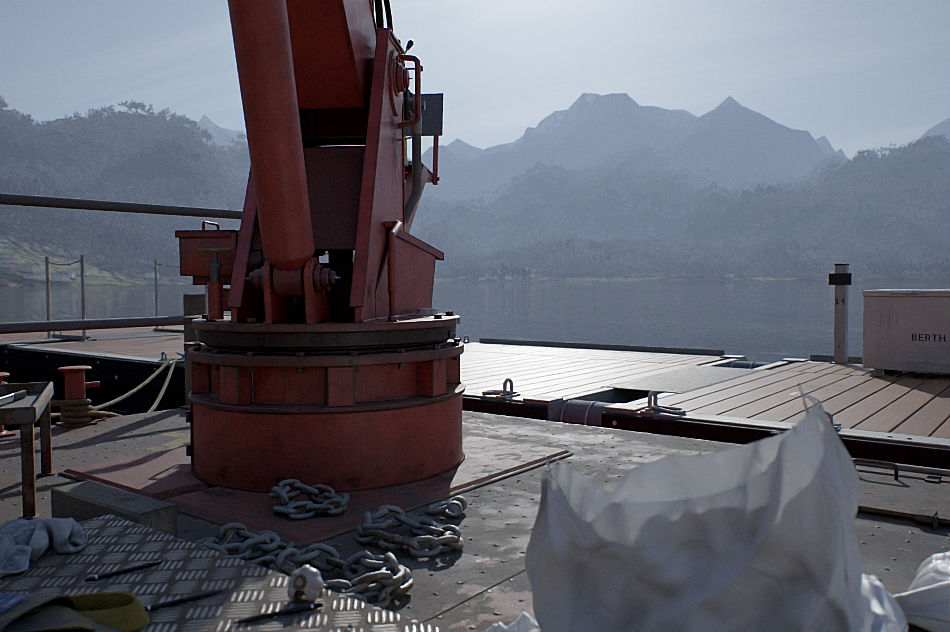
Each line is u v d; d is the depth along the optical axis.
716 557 0.962
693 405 4.021
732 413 3.772
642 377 5.145
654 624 1.005
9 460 2.850
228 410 2.367
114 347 7.901
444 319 2.558
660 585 0.990
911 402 4.069
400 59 2.846
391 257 2.540
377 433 2.364
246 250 2.452
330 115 3.084
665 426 3.676
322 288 2.337
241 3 1.996
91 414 3.577
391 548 1.829
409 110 3.250
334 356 2.308
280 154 2.142
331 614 1.205
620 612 1.063
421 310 2.829
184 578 1.356
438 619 1.490
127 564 1.425
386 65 2.702
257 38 2.025
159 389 6.451
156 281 10.549
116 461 2.749
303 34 2.530
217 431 2.406
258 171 2.166
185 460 2.758
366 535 1.891
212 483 2.422
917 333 5.069
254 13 2.002
